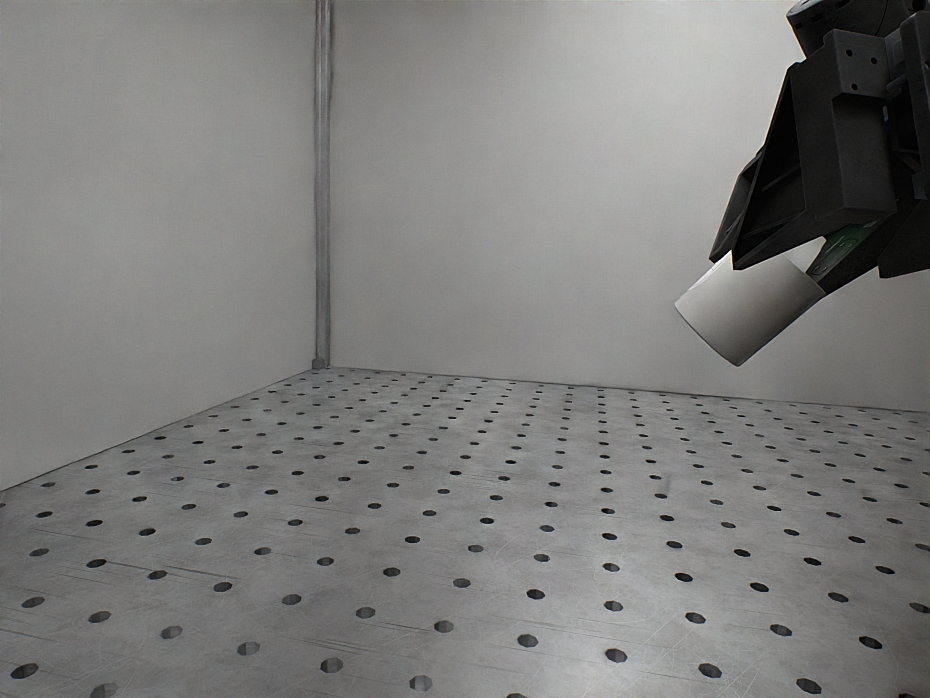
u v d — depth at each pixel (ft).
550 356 3.440
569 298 3.370
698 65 3.053
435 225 3.485
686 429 2.601
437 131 3.405
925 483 2.019
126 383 2.174
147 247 2.234
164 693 0.961
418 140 3.437
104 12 1.958
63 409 1.910
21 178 1.714
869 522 1.697
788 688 1.017
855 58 0.713
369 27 3.408
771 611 1.247
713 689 1.012
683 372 3.285
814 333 3.107
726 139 3.072
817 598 1.300
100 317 2.036
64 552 1.390
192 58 2.404
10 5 1.638
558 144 3.265
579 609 1.239
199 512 1.632
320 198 3.568
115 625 1.129
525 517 1.673
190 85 2.404
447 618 1.194
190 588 1.265
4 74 1.638
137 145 2.148
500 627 1.170
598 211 3.268
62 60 1.817
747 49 2.991
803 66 0.759
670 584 1.345
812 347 3.118
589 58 3.167
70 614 1.156
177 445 2.175
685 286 3.220
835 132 0.710
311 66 3.396
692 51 3.050
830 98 0.717
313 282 3.607
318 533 1.537
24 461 1.782
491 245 3.427
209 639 1.101
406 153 3.463
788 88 0.797
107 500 1.684
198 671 1.016
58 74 1.807
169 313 2.377
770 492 1.906
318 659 1.059
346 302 3.679
